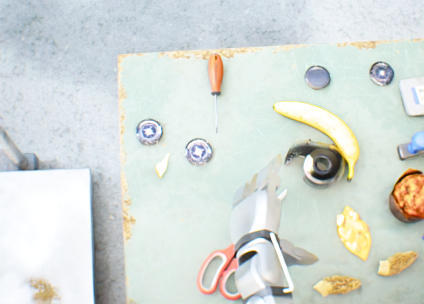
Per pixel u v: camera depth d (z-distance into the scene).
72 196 1.677
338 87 1.142
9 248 1.596
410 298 0.985
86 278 1.584
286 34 2.073
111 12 2.052
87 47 1.989
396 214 1.018
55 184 1.687
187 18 2.067
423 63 1.179
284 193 1.042
